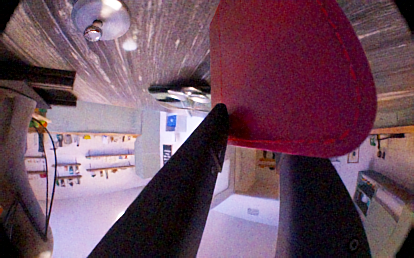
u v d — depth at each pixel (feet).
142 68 0.636
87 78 0.607
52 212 3.360
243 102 0.182
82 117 6.442
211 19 0.333
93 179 7.955
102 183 8.568
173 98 1.101
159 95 0.997
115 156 9.319
